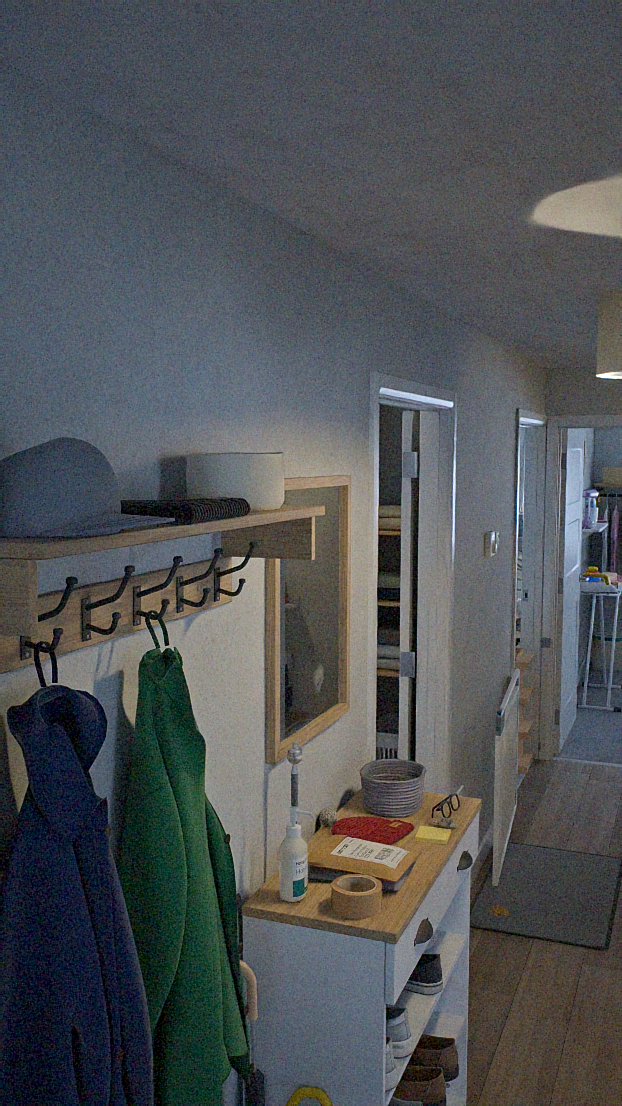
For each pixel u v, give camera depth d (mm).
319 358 2414
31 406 1383
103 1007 1321
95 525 1145
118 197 1568
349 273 2594
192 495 1681
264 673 2172
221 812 1996
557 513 5983
